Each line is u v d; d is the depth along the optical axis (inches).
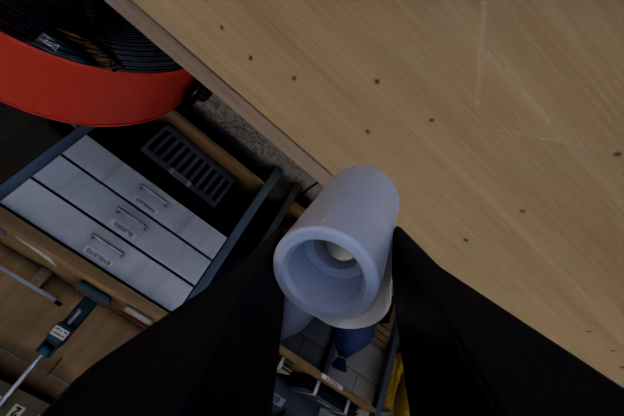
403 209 12.14
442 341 2.36
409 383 3.38
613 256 9.84
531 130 8.17
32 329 53.05
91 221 43.59
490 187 9.88
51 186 42.58
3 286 52.99
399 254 3.63
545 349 2.01
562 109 7.54
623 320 11.59
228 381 2.42
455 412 2.16
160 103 30.73
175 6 9.85
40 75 22.86
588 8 6.13
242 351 2.70
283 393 61.03
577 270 10.81
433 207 11.44
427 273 2.97
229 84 11.23
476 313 2.38
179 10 9.90
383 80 8.83
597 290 11.08
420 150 9.95
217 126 62.86
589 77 6.89
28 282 52.37
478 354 2.01
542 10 6.42
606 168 8.08
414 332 3.11
